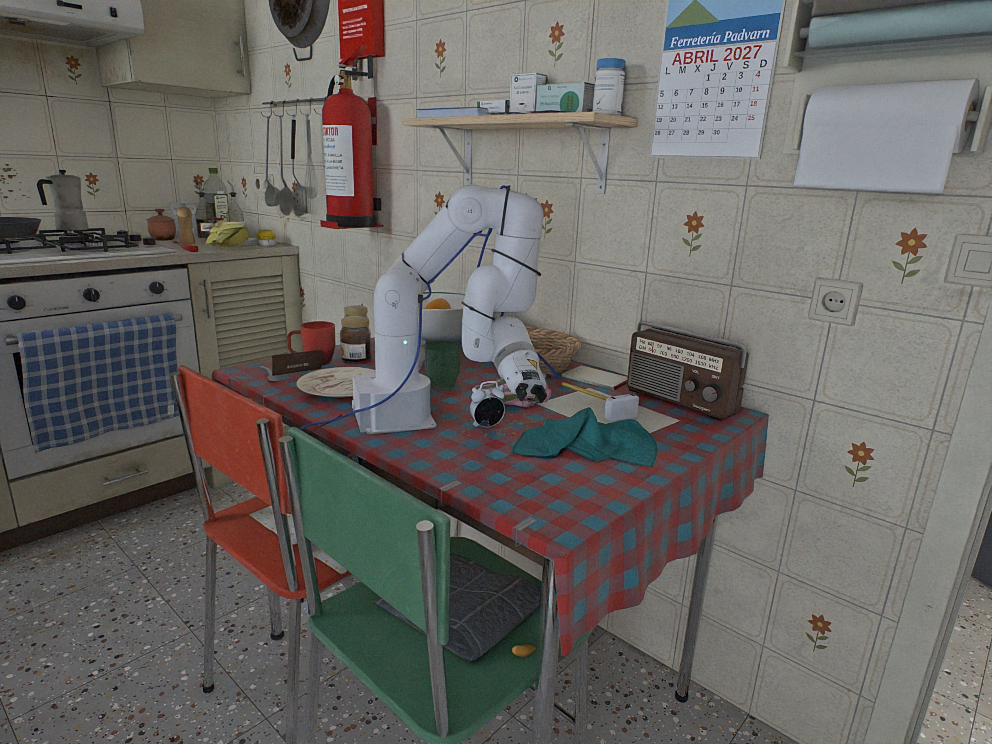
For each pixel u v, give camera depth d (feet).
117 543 6.708
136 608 5.760
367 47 6.047
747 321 4.242
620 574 2.970
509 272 3.519
